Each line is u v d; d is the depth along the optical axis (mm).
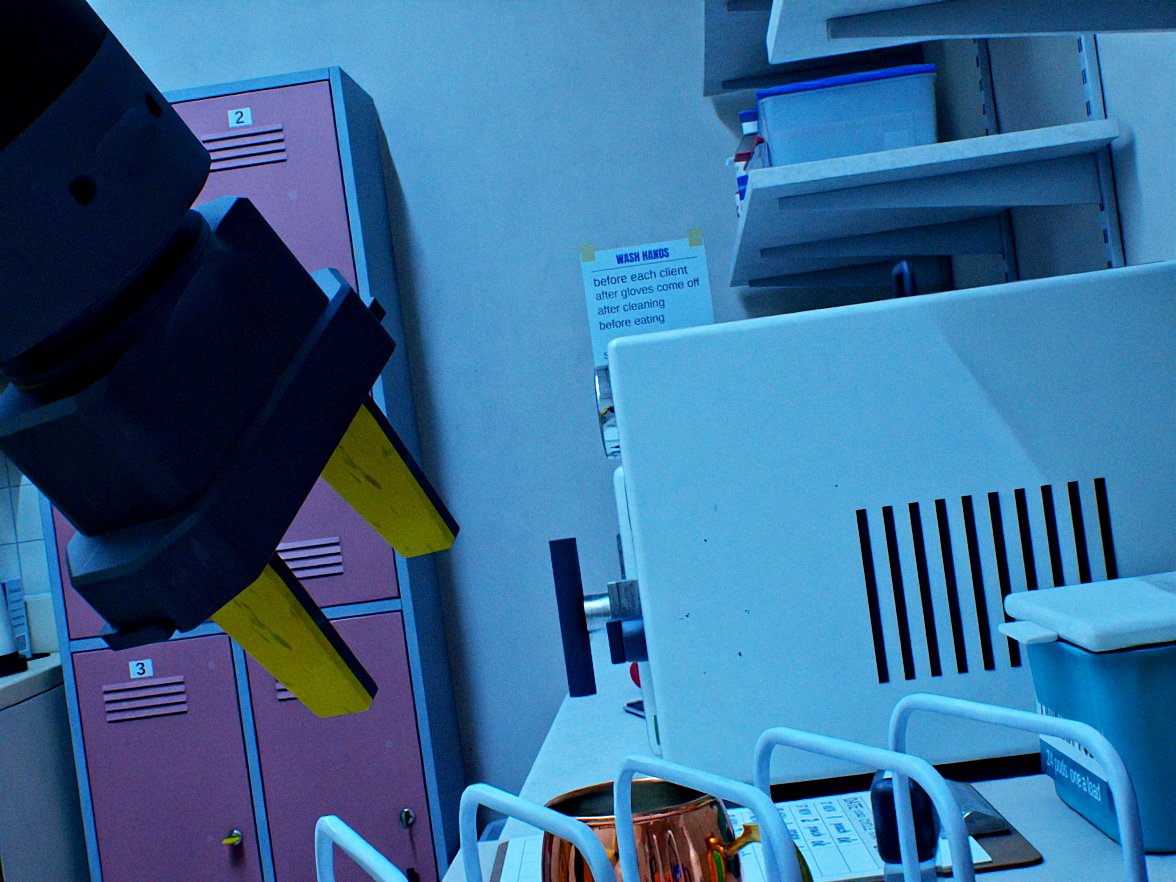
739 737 1304
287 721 3019
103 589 471
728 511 1303
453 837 3091
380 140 3316
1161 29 1108
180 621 470
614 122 3286
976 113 2639
